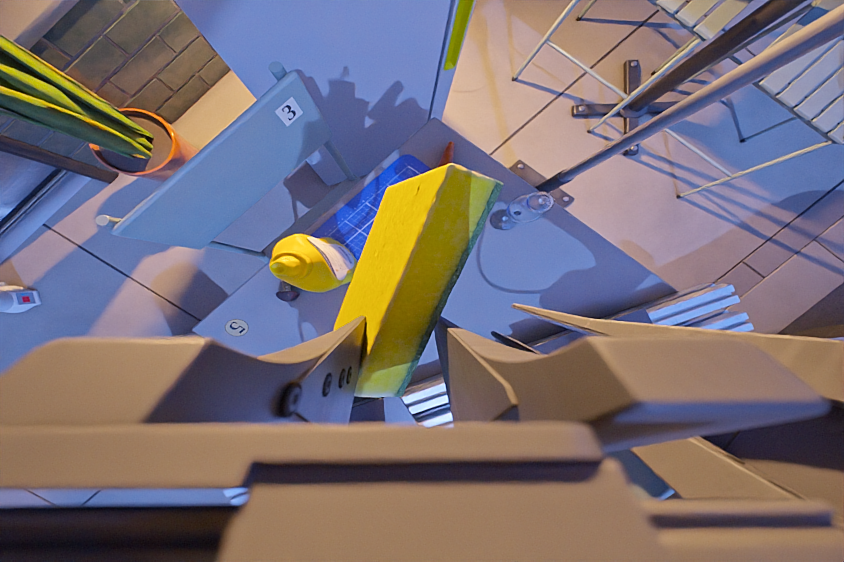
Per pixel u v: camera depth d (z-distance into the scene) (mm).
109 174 1104
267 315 459
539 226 454
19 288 1156
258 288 455
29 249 1159
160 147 908
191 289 1186
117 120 773
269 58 481
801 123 1170
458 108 1138
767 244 1214
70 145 939
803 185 1194
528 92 1137
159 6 812
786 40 359
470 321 466
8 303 1112
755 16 719
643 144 1165
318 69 535
